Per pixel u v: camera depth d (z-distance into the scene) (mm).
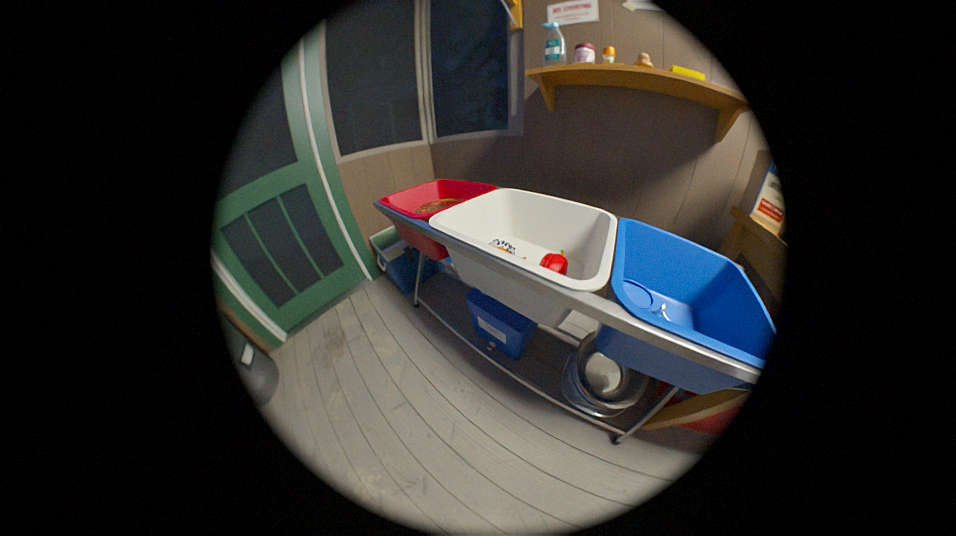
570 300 202
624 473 246
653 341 146
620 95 417
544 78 462
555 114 610
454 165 1142
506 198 587
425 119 1093
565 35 372
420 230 379
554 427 468
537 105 629
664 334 137
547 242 566
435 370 679
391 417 467
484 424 493
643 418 318
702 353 103
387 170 1006
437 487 267
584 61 348
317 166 637
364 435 372
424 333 842
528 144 764
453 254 402
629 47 282
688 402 240
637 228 374
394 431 423
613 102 449
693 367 139
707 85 149
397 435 412
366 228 1023
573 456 358
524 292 306
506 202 593
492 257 268
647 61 245
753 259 199
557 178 769
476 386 629
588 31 318
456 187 733
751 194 198
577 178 709
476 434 458
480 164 1004
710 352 99
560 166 729
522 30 439
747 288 150
